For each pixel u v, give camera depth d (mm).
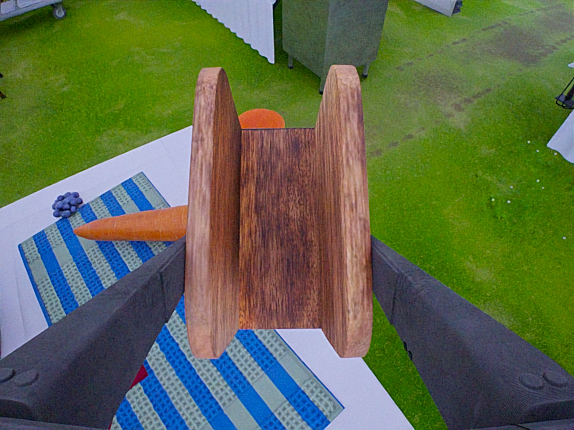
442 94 1995
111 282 461
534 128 1789
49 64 2328
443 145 1707
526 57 2313
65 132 1848
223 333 190
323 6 1567
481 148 1698
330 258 208
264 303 263
